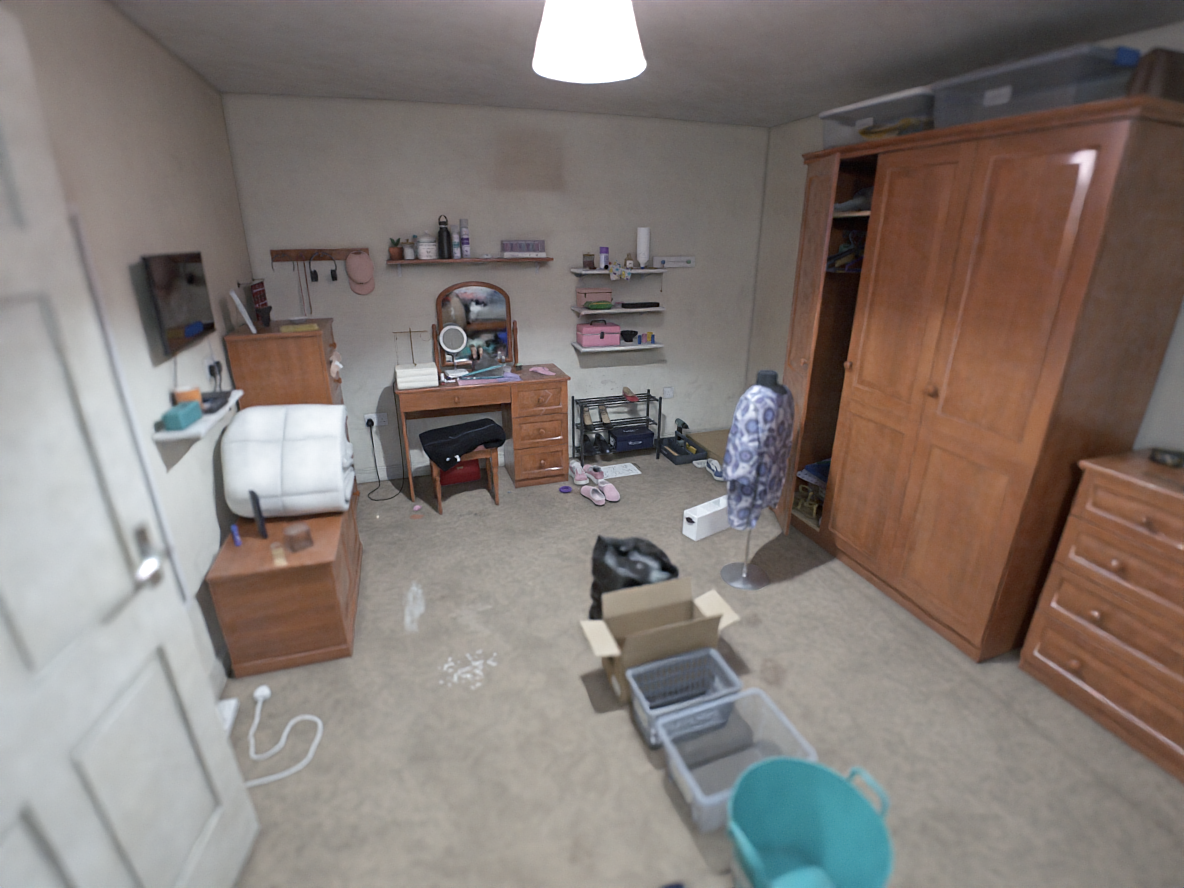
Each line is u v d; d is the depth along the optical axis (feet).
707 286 13.812
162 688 3.934
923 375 7.529
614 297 13.131
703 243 13.394
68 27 4.840
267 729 6.235
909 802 5.424
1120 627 5.900
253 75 8.537
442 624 8.026
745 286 14.155
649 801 5.479
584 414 13.591
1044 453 6.179
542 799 5.496
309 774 5.711
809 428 11.059
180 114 7.528
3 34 2.746
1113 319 5.807
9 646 2.772
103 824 3.311
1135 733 5.821
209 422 6.282
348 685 6.896
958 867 4.814
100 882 3.190
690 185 12.807
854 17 6.270
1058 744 6.010
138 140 6.161
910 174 7.356
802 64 8.094
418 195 11.077
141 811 3.621
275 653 7.032
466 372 11.875
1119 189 5.192
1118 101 4.976
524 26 6.709
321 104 10.038
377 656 7.390
